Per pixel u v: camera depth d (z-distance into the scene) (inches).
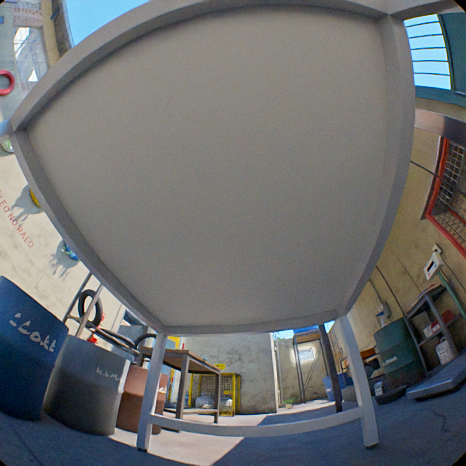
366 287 111.06
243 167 14.68
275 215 17.60
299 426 15.97
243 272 23.15
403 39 4.12
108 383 23.29
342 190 15.48
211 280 24.40
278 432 15.98
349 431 19.35
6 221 55.01
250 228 18.68
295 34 7.48
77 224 18.79
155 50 8.42
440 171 27.54
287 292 26.18
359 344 117.87
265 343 141.62
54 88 7.79
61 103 9.70
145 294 27.88
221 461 15.04
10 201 57.96
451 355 20.93
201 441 26.72
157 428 27.72
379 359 82.92
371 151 12.68
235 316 31.42
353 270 23.12
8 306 11.97
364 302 114.11
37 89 6.84
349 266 22.52
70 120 10.99
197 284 25.13
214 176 15.25
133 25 5.76
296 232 18.87
